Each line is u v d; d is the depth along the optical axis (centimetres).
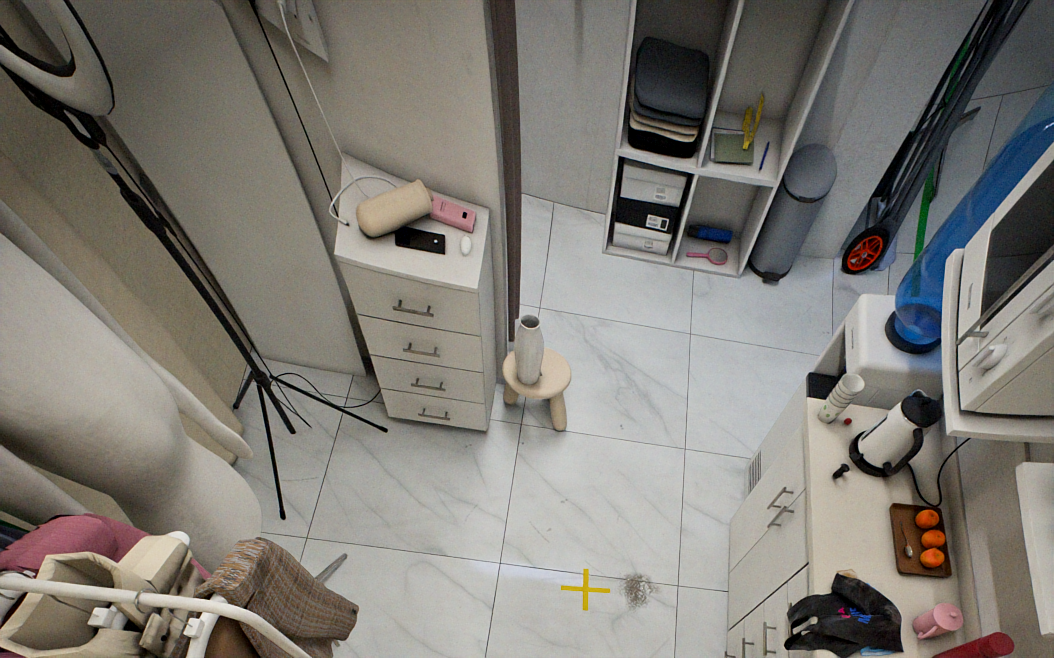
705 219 321.5
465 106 184.6
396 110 188.5
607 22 275.4
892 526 176.2
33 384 100.6
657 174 285.9
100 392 107.2
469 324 206.3
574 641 242.1
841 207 314.5
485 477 261.5
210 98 197.4
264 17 181.9
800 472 195.2
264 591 103.8
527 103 292.5
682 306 310.8
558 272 306.5
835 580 167.8
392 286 195.0
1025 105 368.0
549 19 276.7
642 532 263.4
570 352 290.8
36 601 81.3
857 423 188.9
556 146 301.7
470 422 257.6
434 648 233.2
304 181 207.7
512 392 264.3
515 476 263.8
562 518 260.2
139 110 205.0
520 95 291.1
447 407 249.3
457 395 241.7
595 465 271.4
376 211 186.4
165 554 95.0
